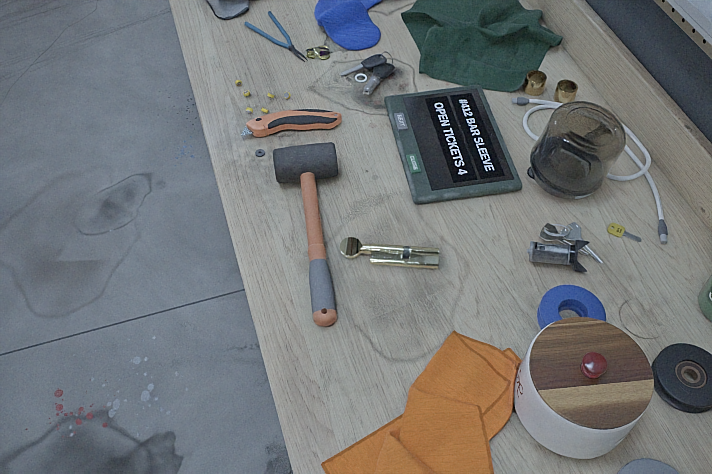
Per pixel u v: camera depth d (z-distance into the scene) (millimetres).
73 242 2165
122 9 2901
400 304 971
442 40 1285
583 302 944
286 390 895
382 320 957
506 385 884
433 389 890
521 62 1282
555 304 943
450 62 1275
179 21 1372
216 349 1935
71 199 2272
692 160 1039
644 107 1118
